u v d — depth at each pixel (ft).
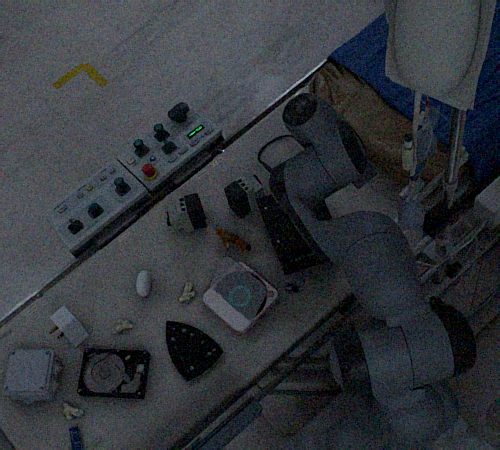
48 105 11.024
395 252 4.162
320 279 6.302
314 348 6.119
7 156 10.718
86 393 6.086
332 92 6.843
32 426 6.100
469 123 6.446
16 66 11.458
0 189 10.479
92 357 6.233
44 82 11.233
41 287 6.733
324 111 4.934
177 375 6.112
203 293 6.402
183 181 7.024
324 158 4.890
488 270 7.711
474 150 6.345
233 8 11.335
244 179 6.498
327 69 7.021
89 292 6.566
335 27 10.885
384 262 4.119
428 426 4.177
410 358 4.071
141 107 10.756
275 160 6.888
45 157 10.611
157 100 10.770
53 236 10.011
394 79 4.146
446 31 3.548
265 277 6.384
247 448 8.405
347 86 6.827
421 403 4.189
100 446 5.945
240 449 8.412
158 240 6.695
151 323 6.349
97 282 6.598
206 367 6.075
